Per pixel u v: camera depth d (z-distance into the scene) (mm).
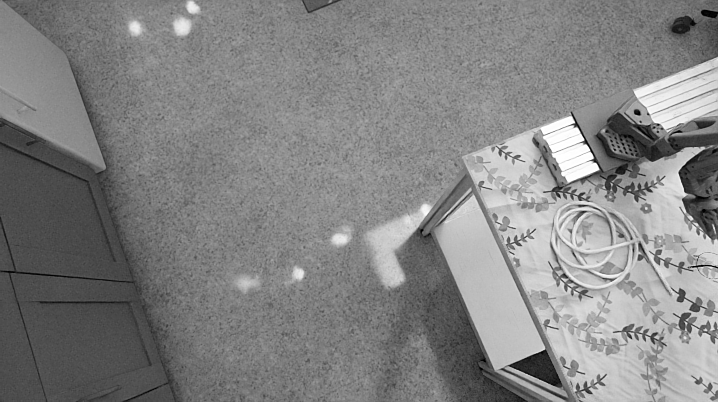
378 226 1770
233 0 1980
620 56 1926
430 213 1472
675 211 916
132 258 1742
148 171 1815
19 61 1471
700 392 843
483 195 922
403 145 1840
